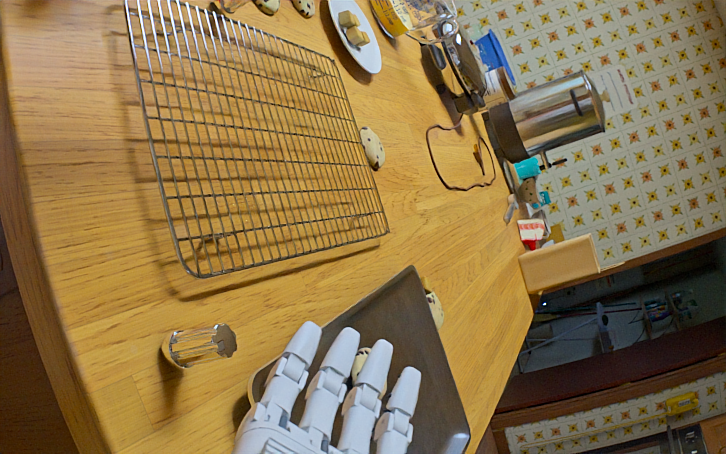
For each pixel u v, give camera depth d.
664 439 2.117
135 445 0.279
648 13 2.897
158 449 0.292
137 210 0.343
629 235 3.142
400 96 0.932
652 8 2.879
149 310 0.326
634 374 3.348
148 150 0.368
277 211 0.492
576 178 3.255
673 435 2.109
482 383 0.856
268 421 0.199
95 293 0.292
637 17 2.934
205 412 0.338
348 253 0.586
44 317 0.273
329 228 0.567
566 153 3.264
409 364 0.631
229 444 0.345
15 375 0.377
